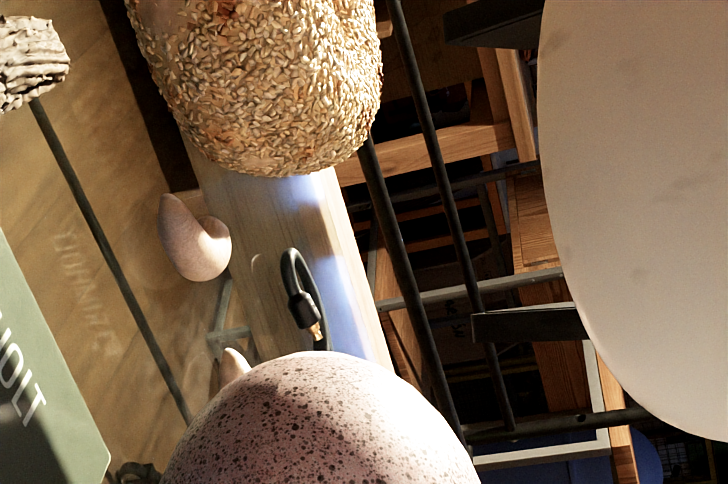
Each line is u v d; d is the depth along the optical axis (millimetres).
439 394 1313
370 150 1133
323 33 230
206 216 239
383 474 164
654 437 5324
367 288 414
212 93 226
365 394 175
